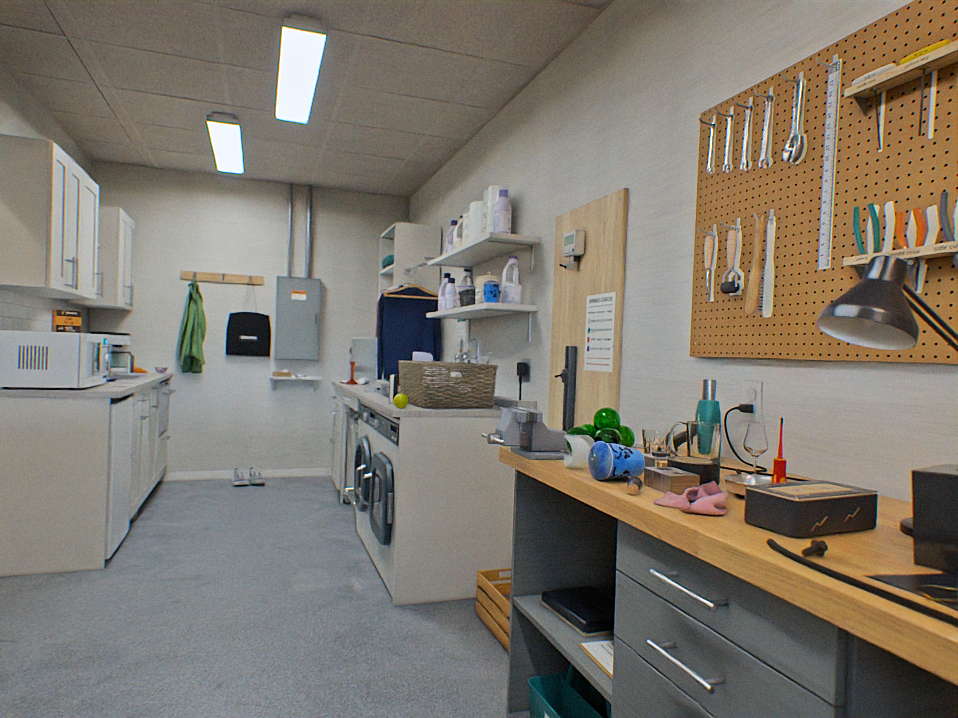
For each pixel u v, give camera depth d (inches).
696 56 83.75
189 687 89.06
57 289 135.02
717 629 41.90
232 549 148.36
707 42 81.79
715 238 77.65
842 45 61.81
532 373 129.84
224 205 222.54
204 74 139.09
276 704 85.47
